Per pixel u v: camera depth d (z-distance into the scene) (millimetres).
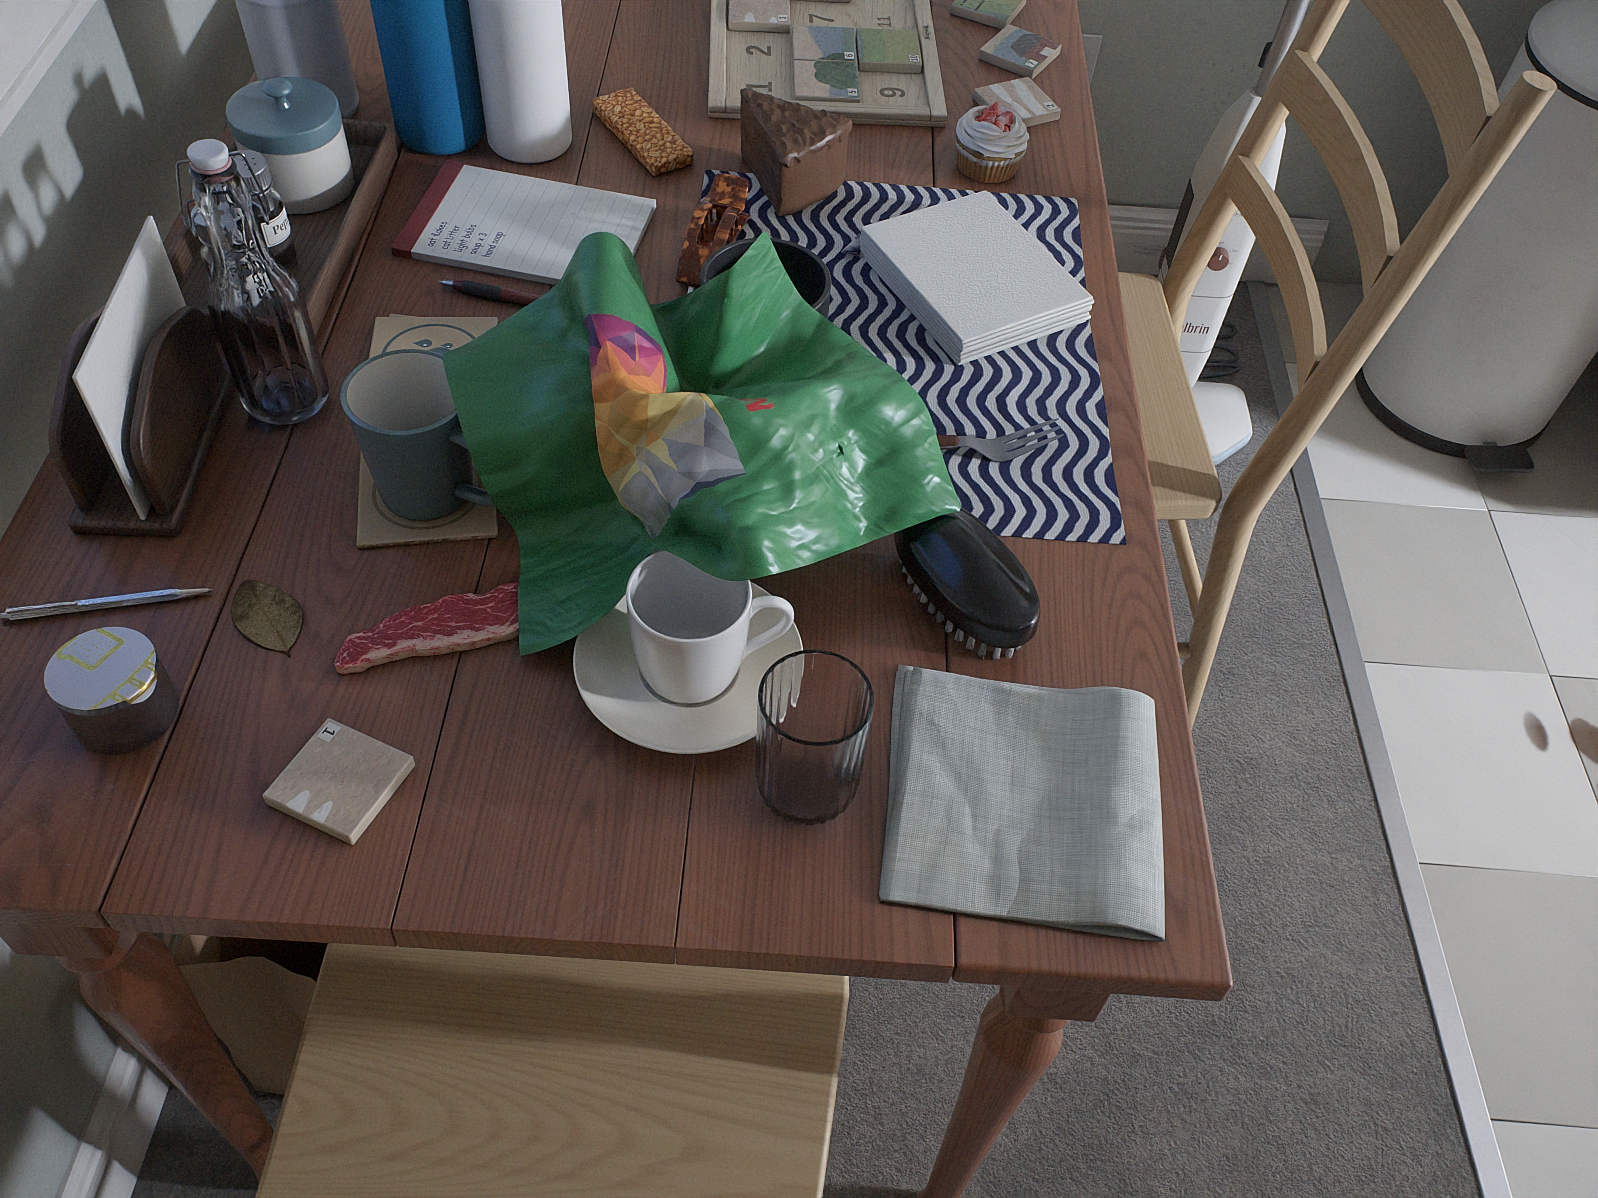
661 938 779
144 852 794
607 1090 1021
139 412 895
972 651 921
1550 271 1885
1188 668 1678
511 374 911
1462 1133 1492
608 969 1079
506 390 904
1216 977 786
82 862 788
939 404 1069
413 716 862
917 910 800
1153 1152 1457
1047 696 895
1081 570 972
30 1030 1181
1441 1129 1493
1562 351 1984
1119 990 794
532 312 941
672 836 820
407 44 1145
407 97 1185
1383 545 2025
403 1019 1045
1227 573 1522
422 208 1169
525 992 1064
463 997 1059
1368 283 1262
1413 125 2172
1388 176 2243
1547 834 1732
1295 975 1592
